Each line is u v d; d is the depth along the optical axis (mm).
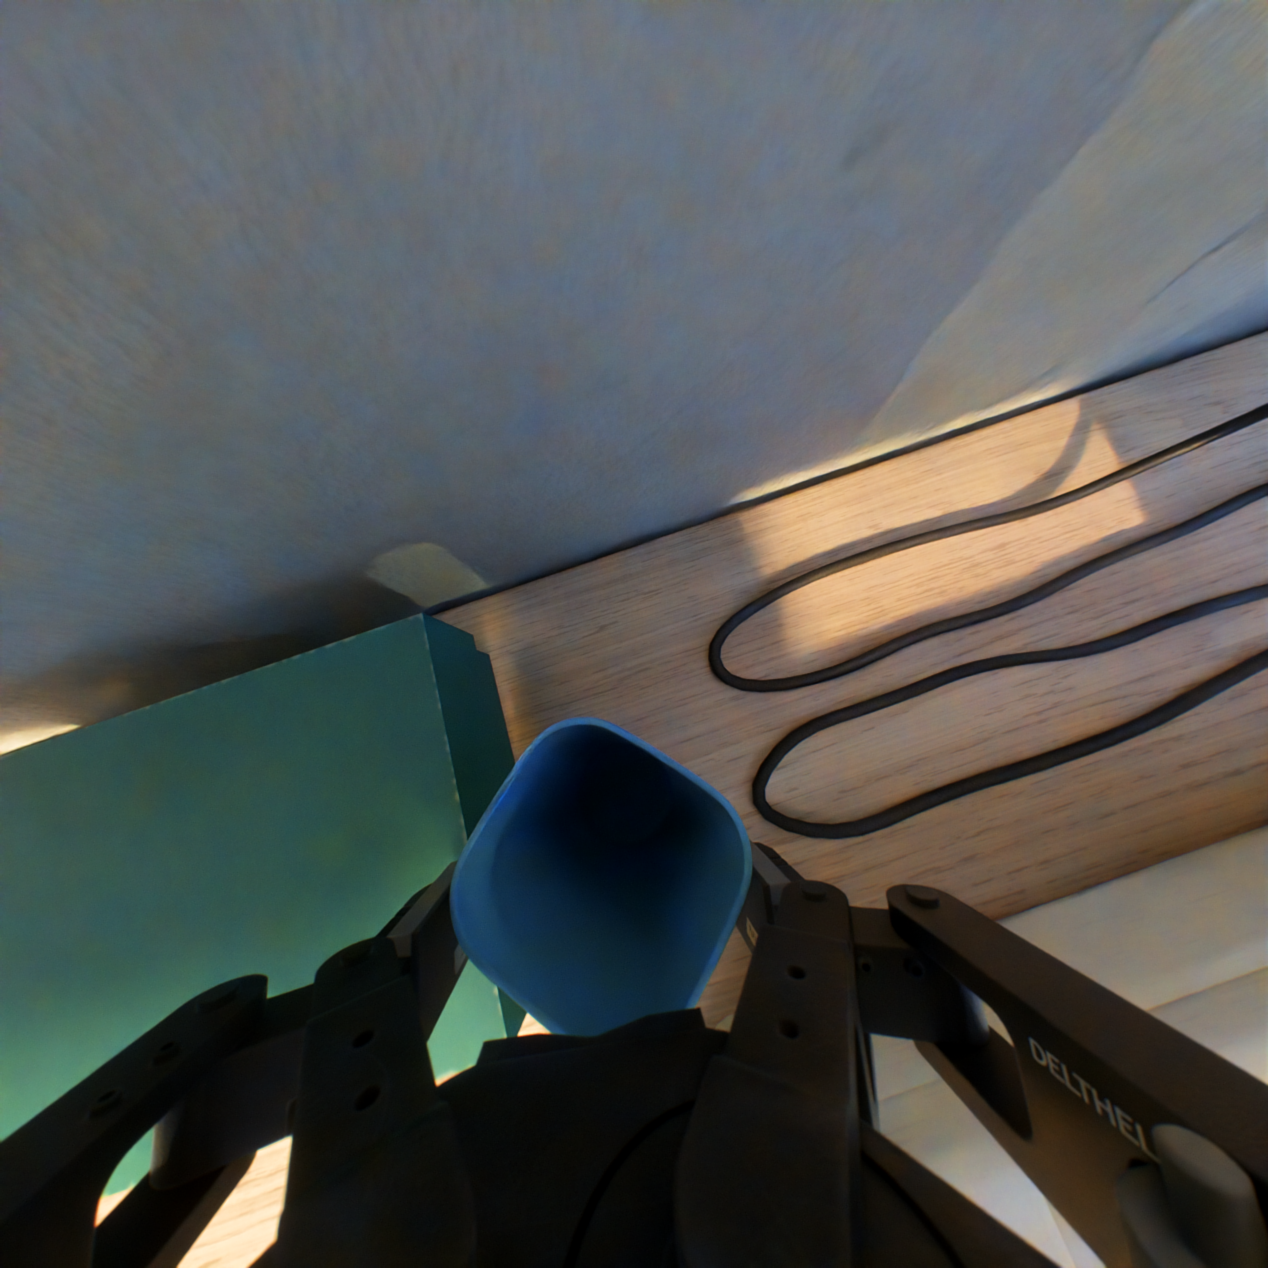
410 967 76
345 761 132
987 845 171
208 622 166
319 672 140
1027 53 76
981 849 171
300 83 54
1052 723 181
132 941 123
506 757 185
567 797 169
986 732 182
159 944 122
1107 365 213
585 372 111
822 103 73
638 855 166
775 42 64
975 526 200
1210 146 108
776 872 87
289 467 109
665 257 90
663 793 183
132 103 51
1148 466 187
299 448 105
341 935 119
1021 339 164
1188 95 93
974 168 93
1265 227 148
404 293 80
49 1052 117
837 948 54
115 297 67
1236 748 173
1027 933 143
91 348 72
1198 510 199
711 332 112
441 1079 165
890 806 177
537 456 137
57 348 71
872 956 67
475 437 120
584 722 98
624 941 116
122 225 60
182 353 77
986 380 186
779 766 185
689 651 201
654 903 128
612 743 182
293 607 176
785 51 66
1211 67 89
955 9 67
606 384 117
